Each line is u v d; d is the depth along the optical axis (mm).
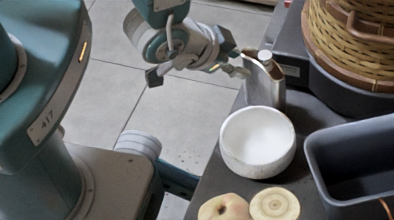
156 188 1275
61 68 924
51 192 1114
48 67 918
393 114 1025
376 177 1117
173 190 1395
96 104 1940
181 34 878
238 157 1153
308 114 1211
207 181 1153
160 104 1914
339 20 1033
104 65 2024
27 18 978
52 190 1113
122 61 2025
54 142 1080
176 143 1831
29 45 946
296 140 1181
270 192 948
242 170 1092
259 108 1135
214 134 1834
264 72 1106
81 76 990
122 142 1364
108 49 2060
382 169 1112
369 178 1117
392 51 1033
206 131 1843
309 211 1099
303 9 1188
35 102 886
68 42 942
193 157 1799
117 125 1888
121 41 2073
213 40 954
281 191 946
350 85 1112
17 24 973
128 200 1215
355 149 1050
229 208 1035
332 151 1044
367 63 1067
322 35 1109
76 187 1188
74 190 1180
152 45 868
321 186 968
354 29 964
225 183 1147
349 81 1102
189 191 1379
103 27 2116
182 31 878
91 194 1223
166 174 1367
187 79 1957
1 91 902
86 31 999
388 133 1034
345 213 1011
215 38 957
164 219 1700
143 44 870
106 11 2156
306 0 1200
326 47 1108
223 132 1118
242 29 2047
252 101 1218
